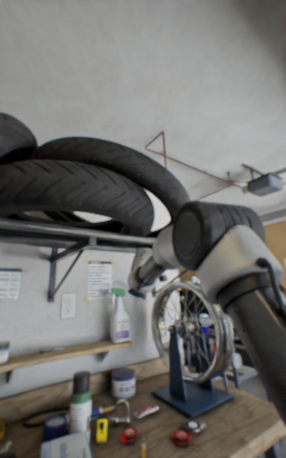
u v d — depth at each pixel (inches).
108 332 45.04
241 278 9.70
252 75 58.42
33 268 40.27
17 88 60.22
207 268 10.69
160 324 46.91
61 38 48.72
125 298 49.21
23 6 43.64
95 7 43.76
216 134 80.60
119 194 22.78
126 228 32.54
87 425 26.75
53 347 38.80
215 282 10.08
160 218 61.58
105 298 46.53
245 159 97.03
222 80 59.48
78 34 48.03
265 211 166.00
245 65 55.75
